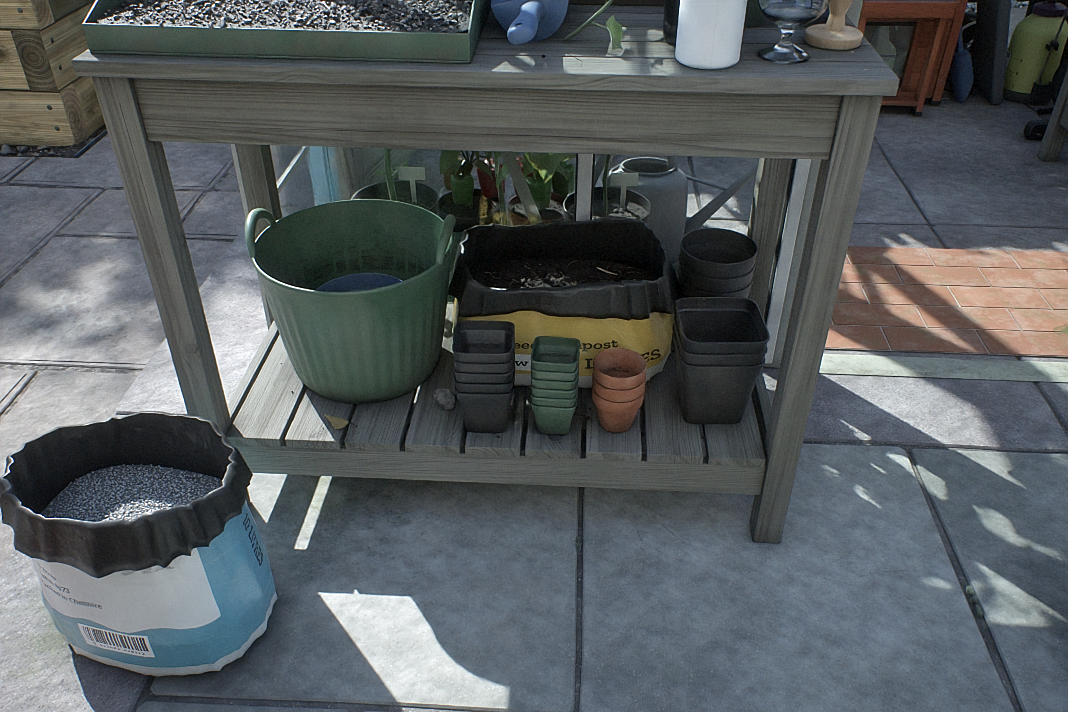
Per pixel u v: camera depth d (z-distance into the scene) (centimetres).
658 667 129.8
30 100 309.1
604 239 164.0
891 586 142.2
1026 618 137.5
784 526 152.6
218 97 111.7
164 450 130.7
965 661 131.0
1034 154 283.8
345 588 141.4
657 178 213.3
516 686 127.3
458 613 137.6
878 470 164.1
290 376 156.7
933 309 208.4
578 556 147.7
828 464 165.4
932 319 204.9
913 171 273.3
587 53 110.8
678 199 216.0
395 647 132.5
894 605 139.1
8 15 293.0
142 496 127.3
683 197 217.1
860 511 155.6
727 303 146.0
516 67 106.2
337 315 135.7
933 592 141.3
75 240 256.9
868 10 289.5
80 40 318.4
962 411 178.4
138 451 131.8
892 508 156.2
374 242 162.3
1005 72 322.5
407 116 111.6
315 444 143.2
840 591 141.3
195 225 264.7
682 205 218.1
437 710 124.7
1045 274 221.7
